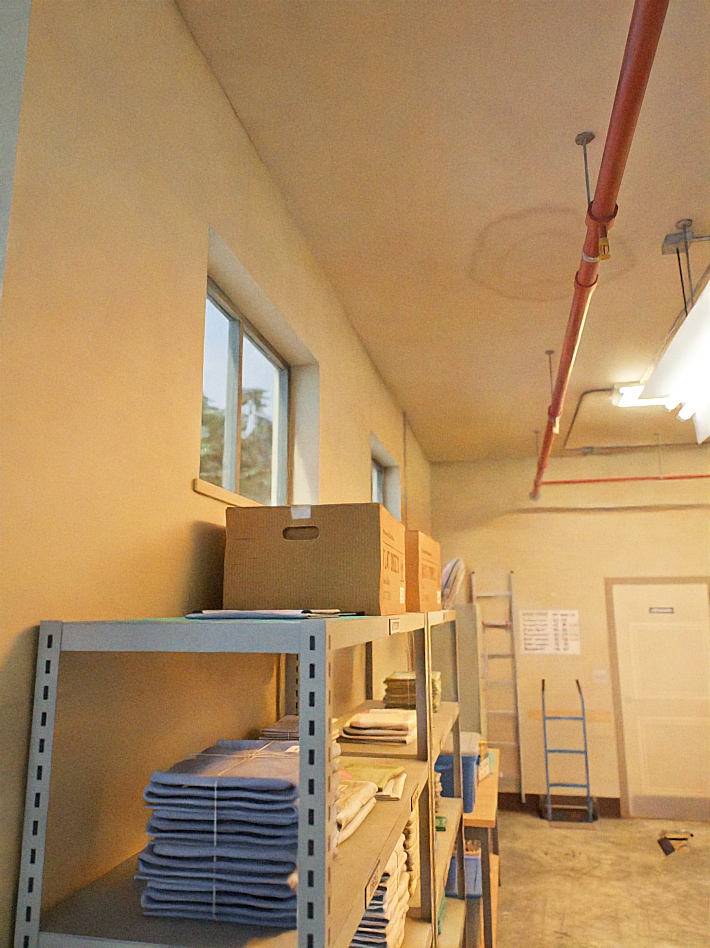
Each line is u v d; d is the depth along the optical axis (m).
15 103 1.100
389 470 4.981
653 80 1.924
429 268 2.988
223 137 1.934
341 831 1.338
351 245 2.794
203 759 1.195
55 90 1.186
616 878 4.691
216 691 1.715
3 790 0.989
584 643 6.370
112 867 1.244
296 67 1.870
